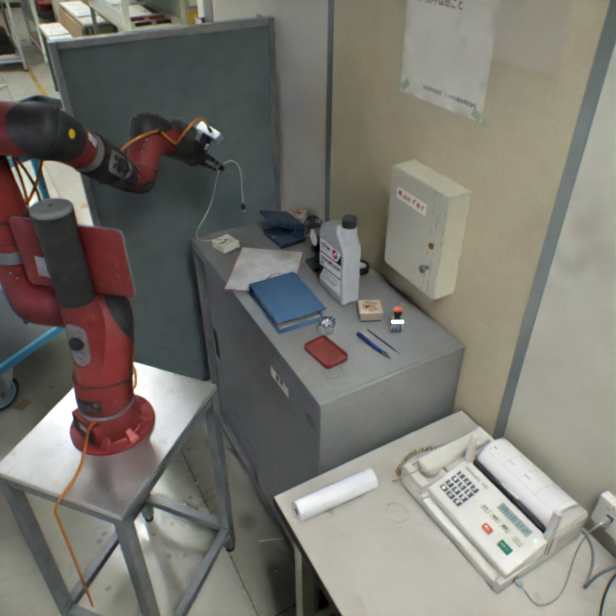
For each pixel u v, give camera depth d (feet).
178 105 6.403
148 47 5.966
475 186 4.491
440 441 5.152
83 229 3.996
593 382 4.036
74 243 3.964
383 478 4.843
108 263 4.105
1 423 8.474
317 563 4.265
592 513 4.306
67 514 7.285
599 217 3.629
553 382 4.362
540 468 4.767
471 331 5.028
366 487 4.644
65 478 4.624
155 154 5.135
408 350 5.098
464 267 4.868
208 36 6.192
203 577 6.169
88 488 4.548
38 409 8.684
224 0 7.590
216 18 7.984
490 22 3.931
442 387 5.293
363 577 4.183
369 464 4.955
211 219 7.312
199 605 6.386
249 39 6.414
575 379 4.168
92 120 6.061
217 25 6.164
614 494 4.164
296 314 5.309
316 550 4.344
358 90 5.503
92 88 5.909
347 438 4.983
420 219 4.832
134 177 4.816
